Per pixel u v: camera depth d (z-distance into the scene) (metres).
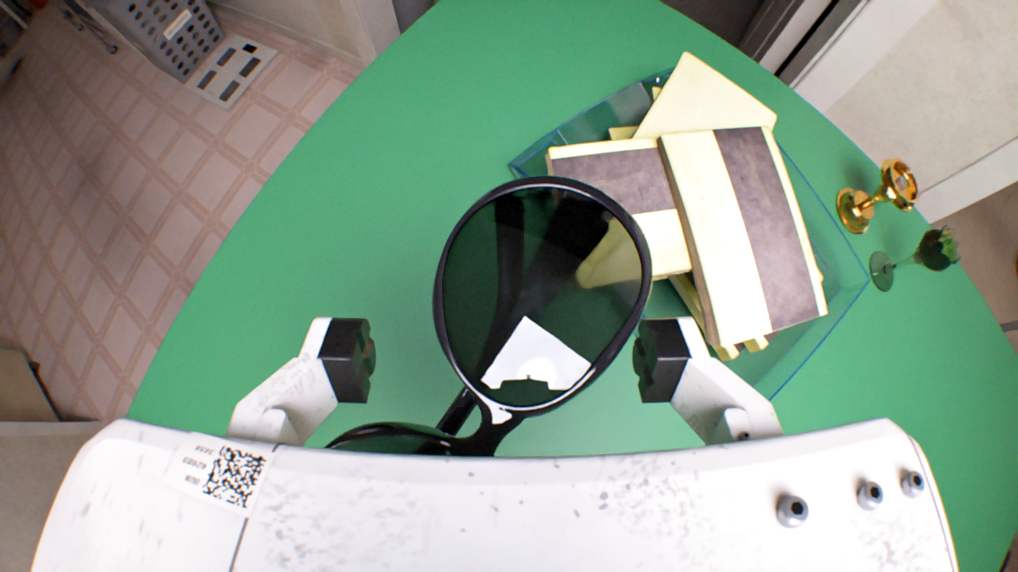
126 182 1.347
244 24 1.477
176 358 0.432
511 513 0.069
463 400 0.131
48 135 1.417
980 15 0.210
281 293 0.446
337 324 0.116
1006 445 0.403
